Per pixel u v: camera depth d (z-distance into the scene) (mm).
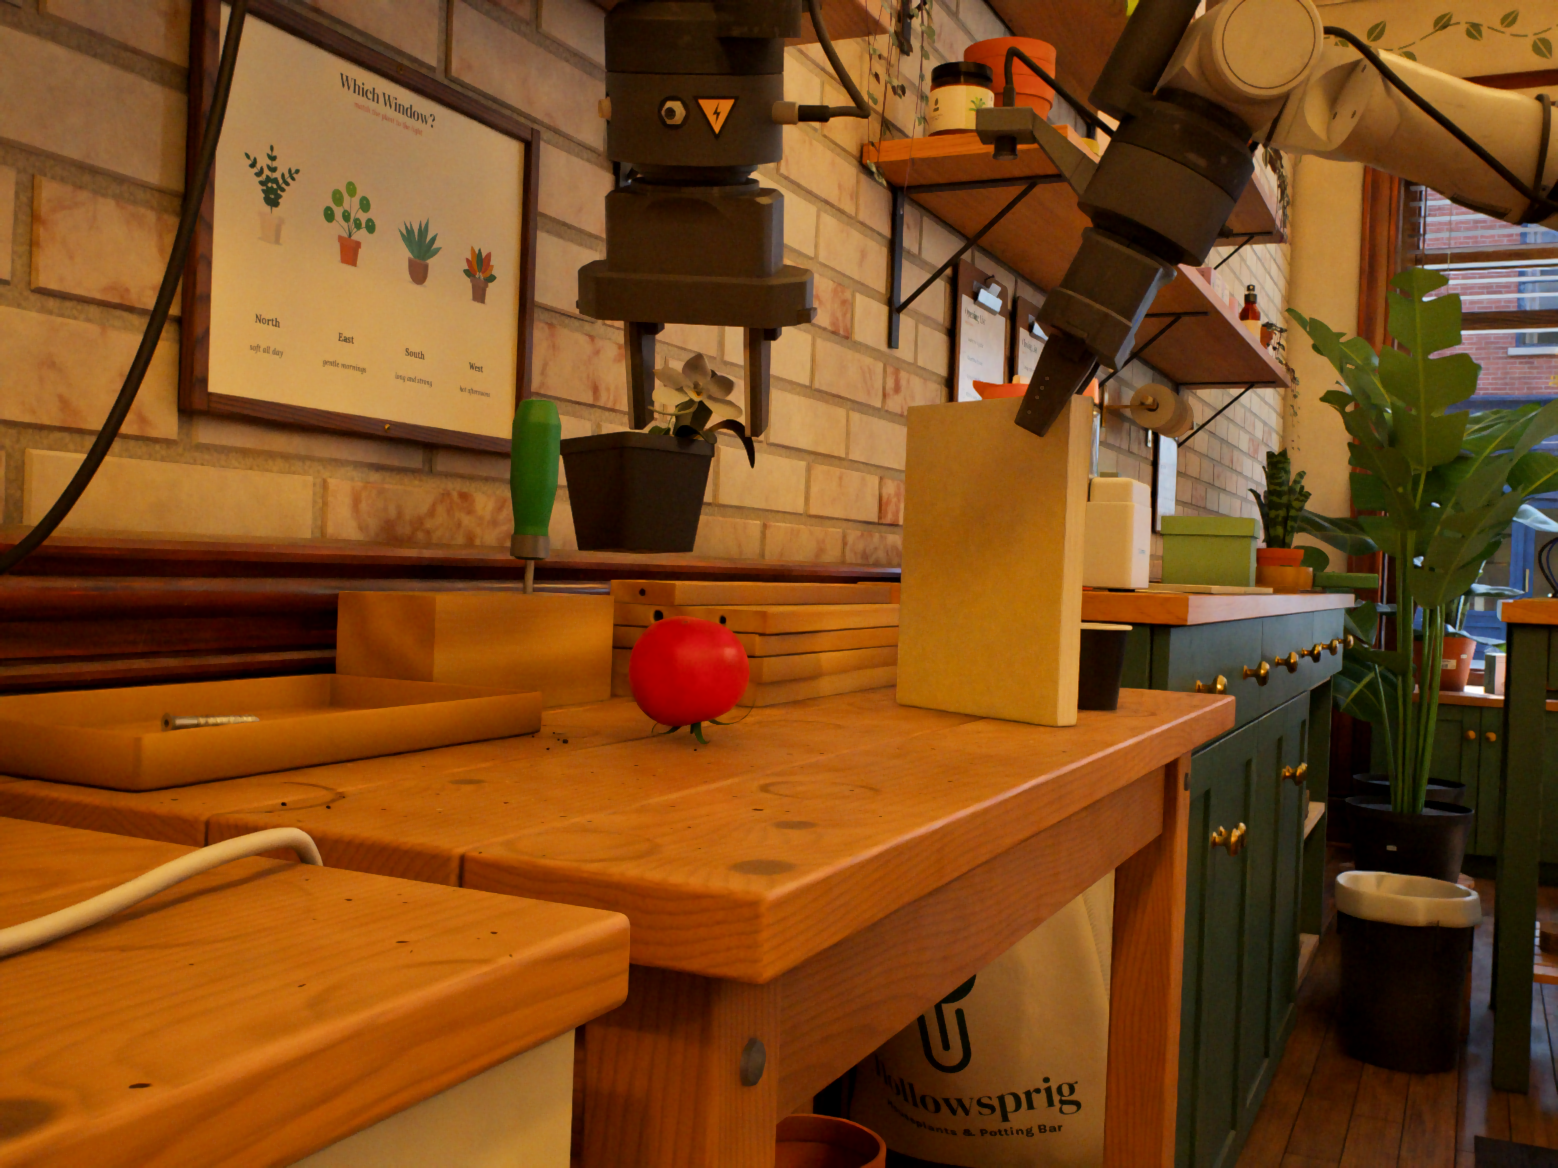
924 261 1918
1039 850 863
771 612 1003
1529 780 2731
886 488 1821
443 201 1023
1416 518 3716
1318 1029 3083
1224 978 2015
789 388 1564
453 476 1060
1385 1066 2847
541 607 929
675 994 478
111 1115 249
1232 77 867
